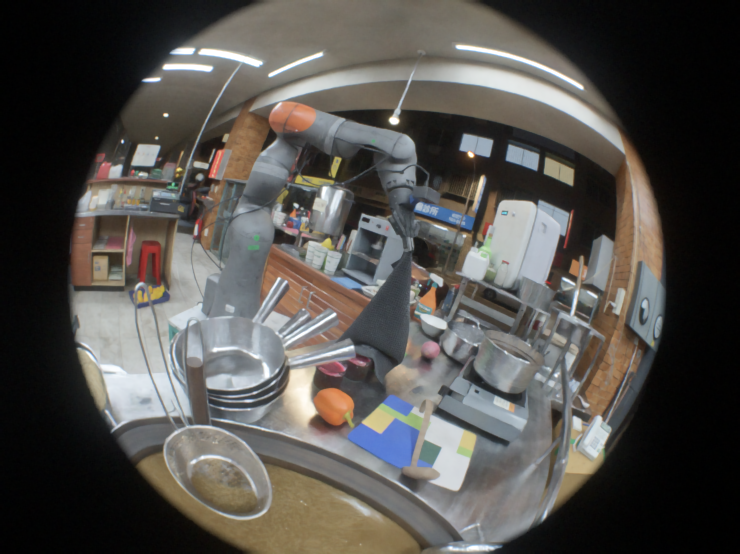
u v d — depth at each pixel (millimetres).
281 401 507
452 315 1453
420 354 995
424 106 2123
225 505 159
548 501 127
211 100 3367
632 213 721
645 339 523
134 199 1425
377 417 557
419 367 884
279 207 3202
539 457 411
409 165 646
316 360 477
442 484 365
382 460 422
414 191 645
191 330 425
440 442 508
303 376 630
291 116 648
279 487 254
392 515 240
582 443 414
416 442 475
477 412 582
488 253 1434
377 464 407
